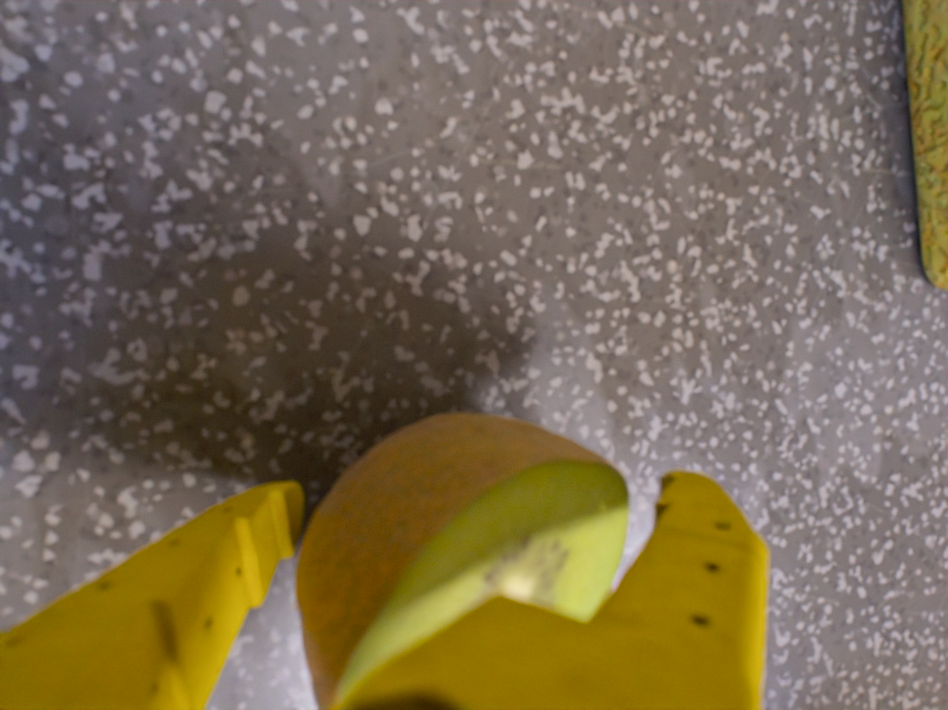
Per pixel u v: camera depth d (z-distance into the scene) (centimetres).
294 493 10.3
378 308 11.6
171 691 7.1
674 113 12.9
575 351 12.8
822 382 14.5
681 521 7.7
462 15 11.6
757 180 13.6
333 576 7.9
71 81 10.0
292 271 11.2
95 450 10.6
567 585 9.7
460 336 12.1
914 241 14.9
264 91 10.8
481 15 11.7
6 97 9.8
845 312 14.5
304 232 11.2
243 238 10.9
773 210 13.8
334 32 11.0
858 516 15.1
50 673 5.7
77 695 5.5
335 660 7.4
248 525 8.8
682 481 8.9
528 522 8.3
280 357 11.2
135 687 6.4
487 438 8.3
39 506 10.4
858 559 15.2
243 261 10.9
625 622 5.8
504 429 8.7
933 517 15.7
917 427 15.4
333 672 7.4
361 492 8.4
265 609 11.5
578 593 10.1
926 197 14.4
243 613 8.8
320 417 11.5
